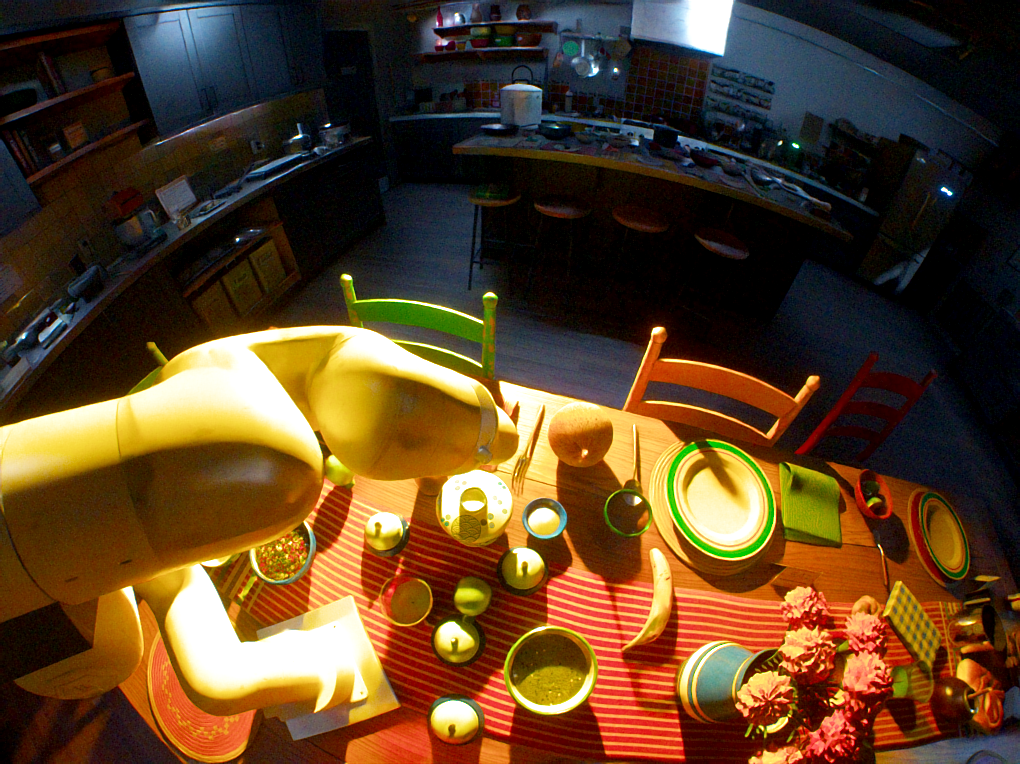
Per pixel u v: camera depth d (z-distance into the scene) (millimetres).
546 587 489
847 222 2353
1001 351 1106
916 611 295
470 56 3087
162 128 1095
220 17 1002
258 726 305
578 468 631
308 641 357
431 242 2825
